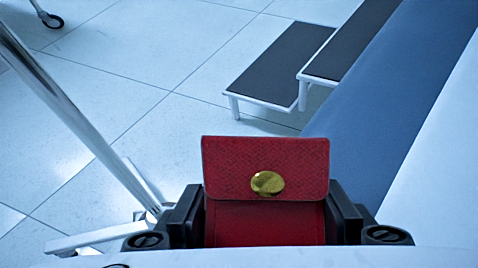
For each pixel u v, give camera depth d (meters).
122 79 1.336
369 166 0.235
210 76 1.312
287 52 1.127
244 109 1.191
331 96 0.290
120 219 0.962
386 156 0.239
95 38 1.519
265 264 0.068
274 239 0.129
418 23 0.333
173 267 0.069
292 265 0.067
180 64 1.370
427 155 0.233
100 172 1.067
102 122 1.200
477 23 0.322
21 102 1.292
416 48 0.308
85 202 1.004
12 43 0.352
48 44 1.513
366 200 0.220
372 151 0.243
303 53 1.118
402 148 0.242
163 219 0.131
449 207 0.209
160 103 1.239
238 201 0.131
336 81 0.811
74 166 1.089
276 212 0.131
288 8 1.560
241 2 1.620
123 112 1.224
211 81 1.294
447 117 0.252
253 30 1.477
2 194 1.044
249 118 1.163
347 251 0.071
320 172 0.131
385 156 0.239
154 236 0.111
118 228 0.824
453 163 0.228
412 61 0.299
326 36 1.164
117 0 1.706
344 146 0.248
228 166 0.130
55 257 0.910
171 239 0.113
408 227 0.203
